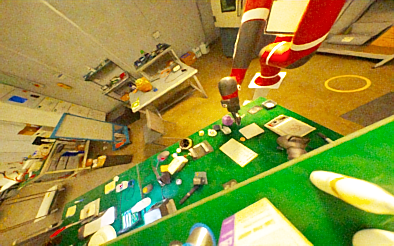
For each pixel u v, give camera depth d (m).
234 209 0.204
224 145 0.698
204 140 0.778
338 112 1.087
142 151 1.982
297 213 0.170
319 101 1.205
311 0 0.273
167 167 0.698
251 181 0.216
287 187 0.189
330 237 0.148
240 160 0.616
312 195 0.173
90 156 2.657
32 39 1.662
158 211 0.565
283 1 0.417
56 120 2.381
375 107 0.991
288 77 1.510
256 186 0.207
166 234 0.229
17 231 2.348
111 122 2.330
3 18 1.424
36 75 2.026
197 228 0.206
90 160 2.492
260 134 0.642
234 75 0.487
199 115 1.844
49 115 2.223
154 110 2.502
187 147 0.760
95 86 2.635
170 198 0.672
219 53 2.574
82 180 2.298
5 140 2.833
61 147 2.636
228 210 0.206
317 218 0.160
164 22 2.150
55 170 1.902
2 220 2.883
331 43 1.318
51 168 1.879
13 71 1.862
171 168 0.683
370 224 0.140
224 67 2.223
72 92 2.534
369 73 1.143
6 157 3.312
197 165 0.706
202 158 0.716
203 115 1.807
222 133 0.747
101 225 0.685
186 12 2.161
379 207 0.105
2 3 1.340
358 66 1.219
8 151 3.162
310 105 1.222
